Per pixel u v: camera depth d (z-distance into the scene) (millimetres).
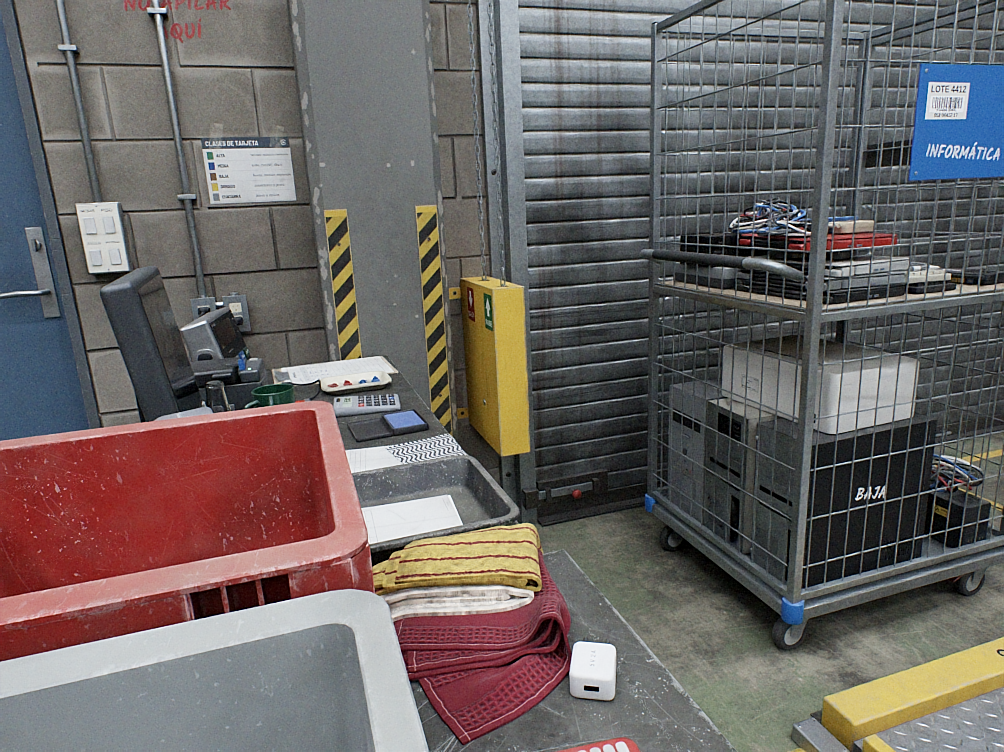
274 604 288
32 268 1966
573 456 2510
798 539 1584
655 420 2187
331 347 2010
